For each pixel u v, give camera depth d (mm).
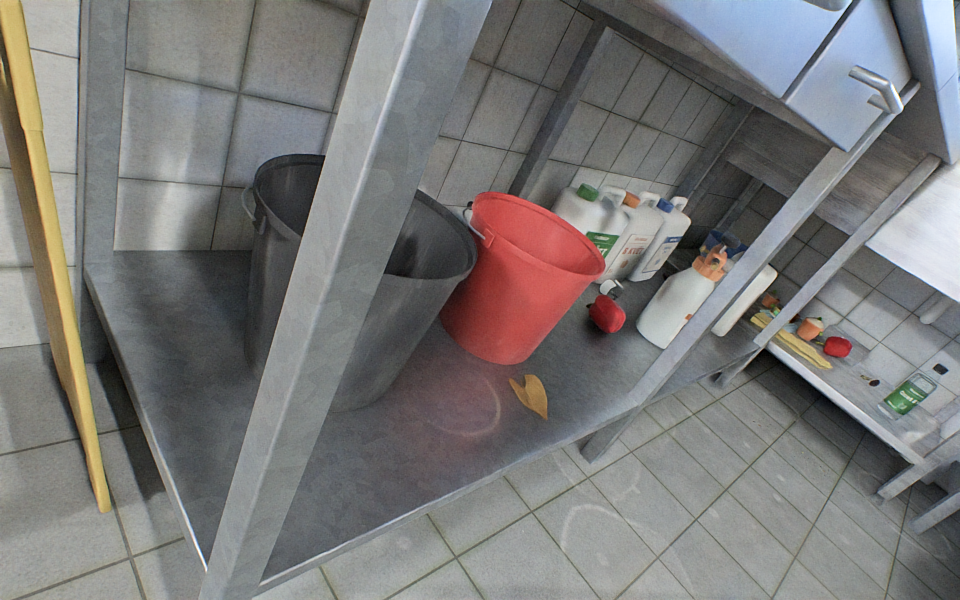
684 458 1343
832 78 531
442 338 940
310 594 694
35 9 557
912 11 491
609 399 1027
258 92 755
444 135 1026
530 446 815
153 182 749
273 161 634
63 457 692
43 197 387
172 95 690
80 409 539
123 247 785
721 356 1467
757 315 1876
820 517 1409
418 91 230
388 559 780
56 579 589
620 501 1107
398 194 263
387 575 760
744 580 1084
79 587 592
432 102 238
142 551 647
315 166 698
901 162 1471
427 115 242
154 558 647
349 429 685
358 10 764
